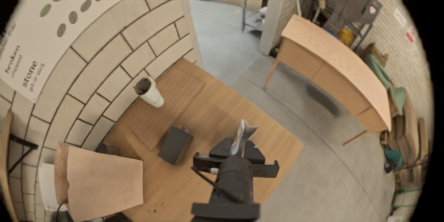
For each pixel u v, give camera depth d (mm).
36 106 129
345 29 1093
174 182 367
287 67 1500
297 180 1038
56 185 114
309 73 845
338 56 632
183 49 517
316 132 1172
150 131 429
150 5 271
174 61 527
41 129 162
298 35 721
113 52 291
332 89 771
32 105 113
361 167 875
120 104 436
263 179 344
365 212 561
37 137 149
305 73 877
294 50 785
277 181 335
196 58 624
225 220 88
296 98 1338
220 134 406
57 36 110
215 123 420
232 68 1562
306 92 1350
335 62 613
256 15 1703
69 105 245
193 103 453
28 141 109
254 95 1404
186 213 329
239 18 1994
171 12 343
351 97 647
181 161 389
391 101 553
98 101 343
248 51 1647
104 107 378
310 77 867
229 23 1945
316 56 680
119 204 240
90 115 338
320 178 991
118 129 453
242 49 1670
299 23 785
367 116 573
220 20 2006
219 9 2197
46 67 122
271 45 1448
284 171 342
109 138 444
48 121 185
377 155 823
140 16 277
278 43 1659
